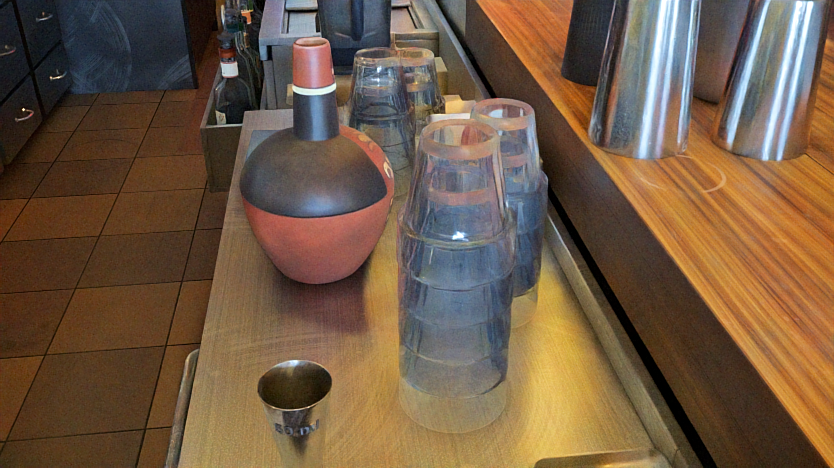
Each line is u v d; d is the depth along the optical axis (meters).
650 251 0.577
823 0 0.624
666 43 0.638
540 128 0.857
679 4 0.626
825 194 0.625
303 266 0.695
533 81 0.873
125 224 2.599
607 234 0.666
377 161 0.687
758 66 0.655
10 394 1.882
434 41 1.461
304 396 0.472
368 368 0.624
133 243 2.493
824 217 0.592
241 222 0.830
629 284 0.623
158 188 2.827
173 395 1.878
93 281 2.305
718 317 0.483
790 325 0.475
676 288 0.536
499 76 1.043
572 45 0.846
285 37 1.423
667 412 0.542
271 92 1.473
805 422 0.404
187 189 2.820
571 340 0.655
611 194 0.650
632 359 0.591
